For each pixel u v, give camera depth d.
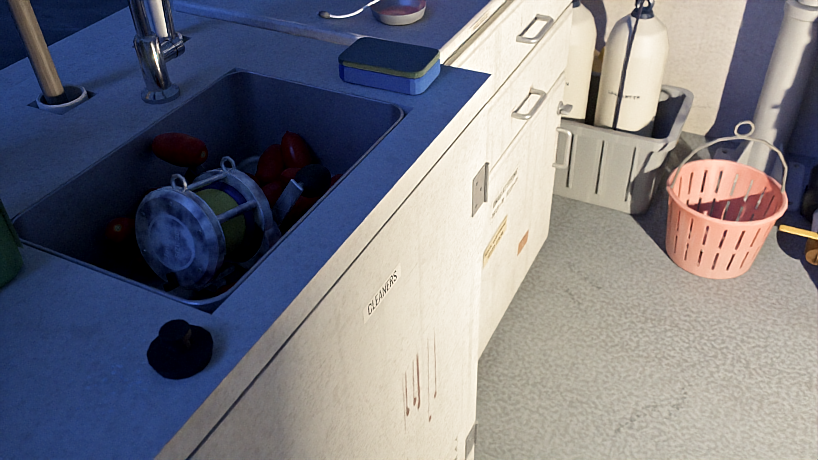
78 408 0.518
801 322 1.729
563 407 1.558
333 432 0.741
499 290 1.565
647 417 1.533
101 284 0.618
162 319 0.584
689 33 2.210
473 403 1.252
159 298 0.602
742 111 2.273
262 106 0.937
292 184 0.779
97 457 0.487
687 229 1.791
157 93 0.854
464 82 0.878
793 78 1.920
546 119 1.542
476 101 0.867
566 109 1.601
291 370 0.625
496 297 1.557
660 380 1.607
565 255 1.937
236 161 0.971
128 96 0.873
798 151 2.267
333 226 0.670
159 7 0.962
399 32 1.017
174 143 0.790
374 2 1.048
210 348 0.543
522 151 1.438
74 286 0.617
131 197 0.817
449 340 1.025
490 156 1.259
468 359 1.145
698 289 1.824
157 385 0.532
